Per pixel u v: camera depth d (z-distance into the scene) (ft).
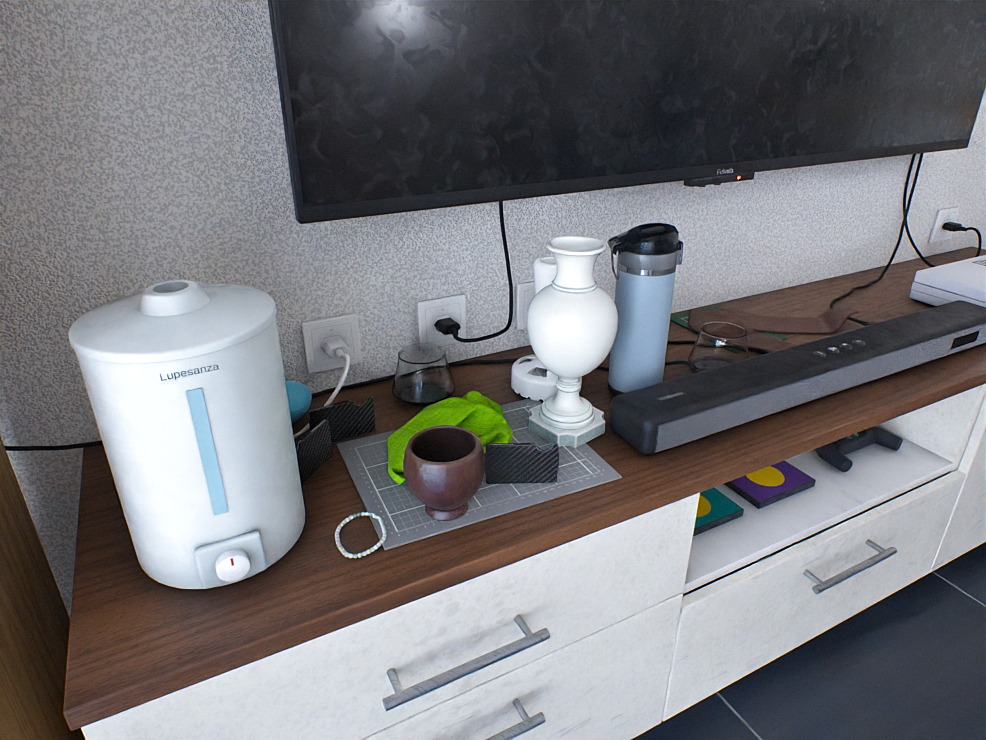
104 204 2.561
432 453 2.489
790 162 3.894
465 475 2.248
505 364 3.567
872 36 3.808
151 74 2.471
